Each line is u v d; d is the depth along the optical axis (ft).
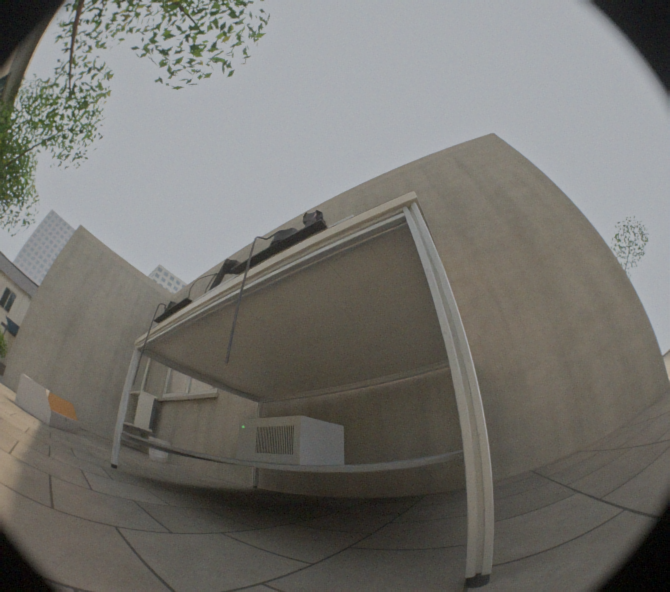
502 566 0.513
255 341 3.832
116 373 10.697
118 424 3.158
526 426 3.236
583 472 1.226
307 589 0.678
